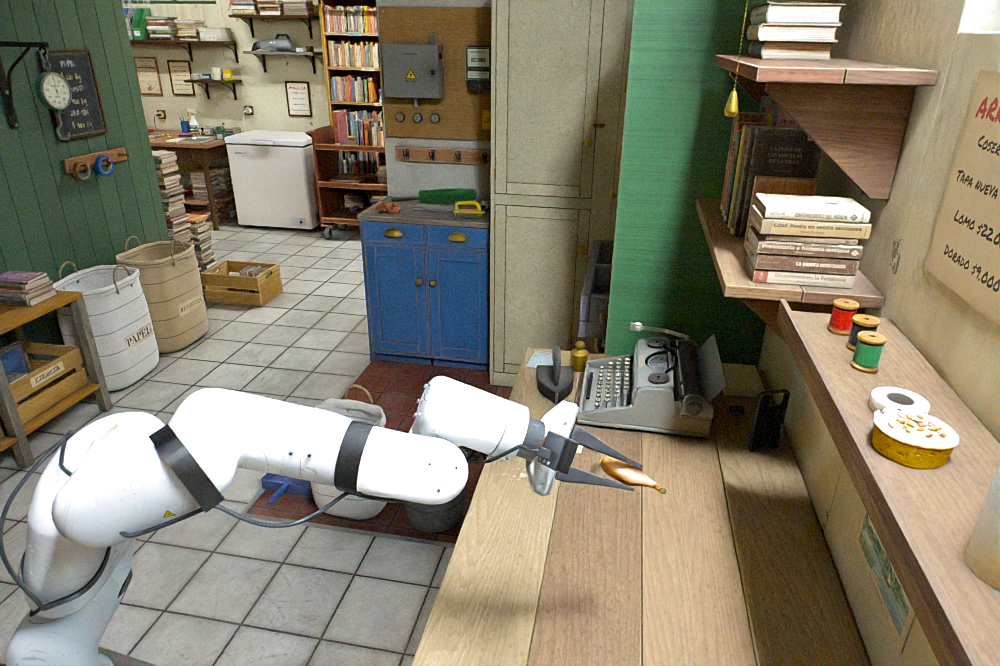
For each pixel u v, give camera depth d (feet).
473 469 9.746
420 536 8.438
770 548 4.113
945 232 2.990
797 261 3.681
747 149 4.389
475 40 11.568
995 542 1.759
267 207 20.877
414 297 12.186
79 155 11.884
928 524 2.018
